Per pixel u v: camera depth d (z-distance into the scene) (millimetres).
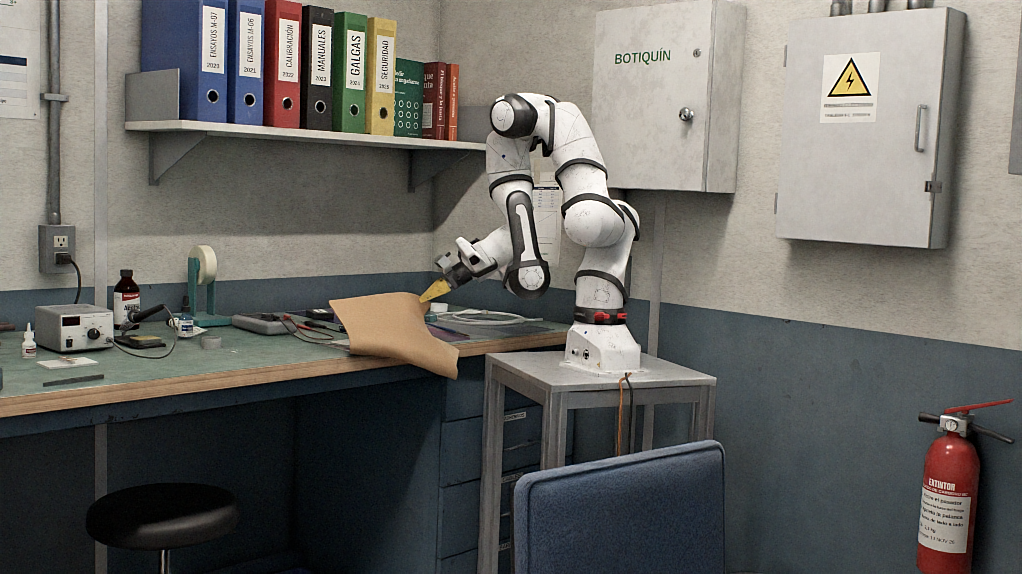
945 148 2099
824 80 2231
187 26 2384
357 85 2692
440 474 2553
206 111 2384
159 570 2243
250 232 2840
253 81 2466
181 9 2400
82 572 2582
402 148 3205
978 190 2105
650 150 2507
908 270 2217
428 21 3231
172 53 2439
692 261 2615
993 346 2097
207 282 2614
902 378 2236
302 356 2224
